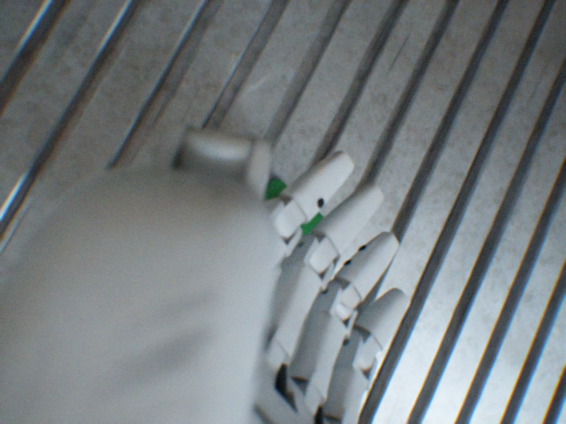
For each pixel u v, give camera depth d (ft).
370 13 0.770
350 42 0.760
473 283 0.835
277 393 0.281
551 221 0.864
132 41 0.670
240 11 0.712
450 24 0.812
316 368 0.372
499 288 0.829
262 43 0.761
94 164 0.653
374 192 0.477
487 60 0.830
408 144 0.785
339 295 0.437
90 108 0.653
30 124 0.633
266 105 0.721
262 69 0.720
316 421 0.345
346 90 0.759
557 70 0.871
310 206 0.414
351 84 0.802
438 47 0.807
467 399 0.835
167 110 0.681
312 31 0.743
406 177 0.783
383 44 0.790
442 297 0.798
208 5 0.738
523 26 0.852
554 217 0.864
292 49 0.733
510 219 0.838
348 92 0.800
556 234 0.865
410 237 0.784
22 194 0.653
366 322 0.465
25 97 0.631
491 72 0.832
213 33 0.701
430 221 0.794
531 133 0.858
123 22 0.688
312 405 0.350
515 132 0.844
